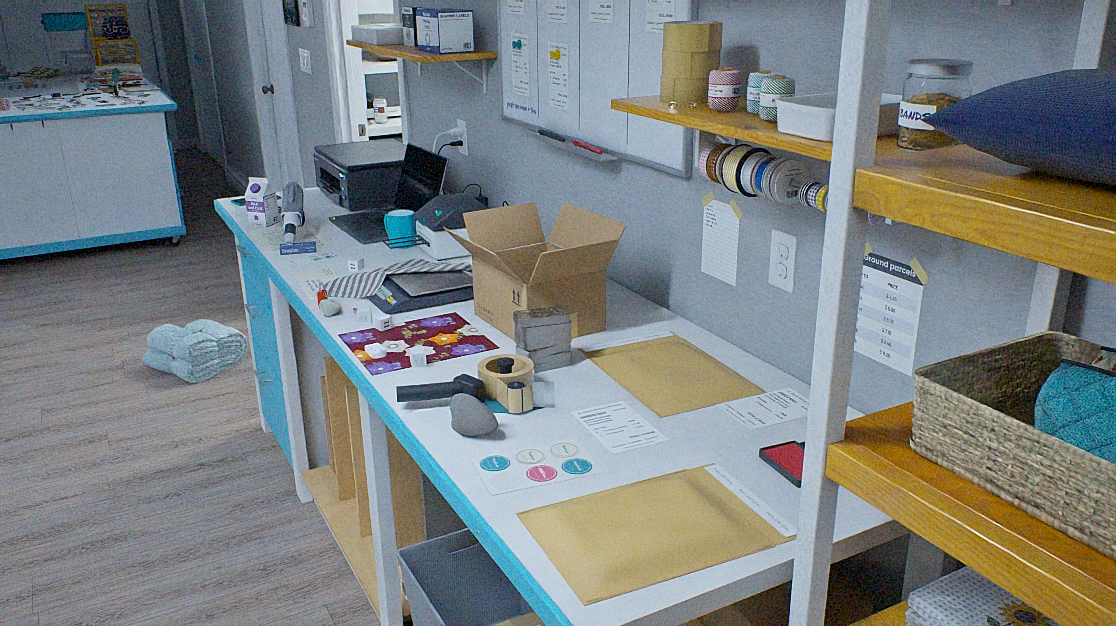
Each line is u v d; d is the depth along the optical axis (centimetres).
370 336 205.3
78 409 375.0
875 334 163.6
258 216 290.9
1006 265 138.0
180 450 342.3
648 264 225.2
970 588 123.3
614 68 220.1
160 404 378.3
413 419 168.3
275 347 298.0
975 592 122.6
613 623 116.0
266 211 290.2
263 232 286.2
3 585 268.9
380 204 310.1
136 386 394.8
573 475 149.1
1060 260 81.9
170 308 483.8
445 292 223.6
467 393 171.4
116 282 524.5
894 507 105.2
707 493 143.2
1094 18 115.3
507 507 140.9
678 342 195.6
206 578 270.8
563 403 173.6
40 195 540.0
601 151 226.8
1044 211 83.4
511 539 133.1
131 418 367.0
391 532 218.2
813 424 114.2
